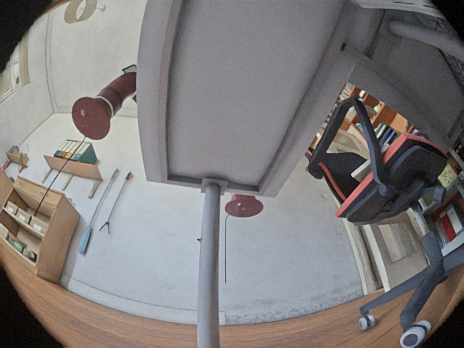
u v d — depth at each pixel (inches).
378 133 53.33
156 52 14.16
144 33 12.24
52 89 69.59
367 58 13.38
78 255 37.64
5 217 19.21
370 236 34.34
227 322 38.45
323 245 67.77
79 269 34.36
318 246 66.96
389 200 18.78
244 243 61.71
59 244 32.18
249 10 11.64
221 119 21.04
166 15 11.20
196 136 22.69
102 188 60.29
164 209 63.33
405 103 18.08
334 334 14.35
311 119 21.26
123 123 94.90
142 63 14.79
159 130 20.08
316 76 16.29
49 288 14.85
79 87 76.95
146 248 50.16
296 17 11.99
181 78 16.81
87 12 31.23
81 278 32.50
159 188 69.58
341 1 9.59
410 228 39.84
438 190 11.77
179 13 10.56
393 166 14.36
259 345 16.11
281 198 82.80
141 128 21.05
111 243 46.52
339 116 20.89
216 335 11.88
